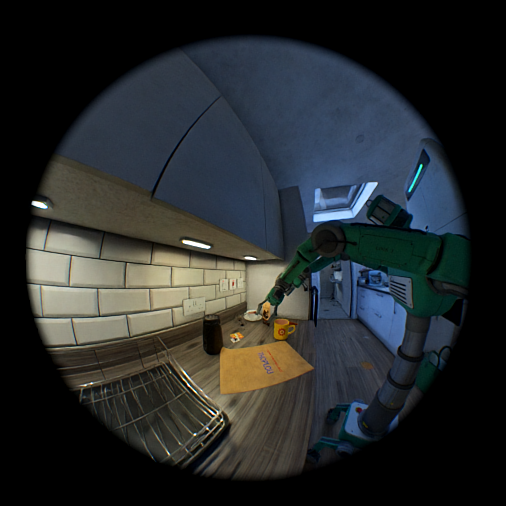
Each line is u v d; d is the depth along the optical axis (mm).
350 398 352
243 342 499
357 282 2003
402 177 479
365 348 899
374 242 159
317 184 1103
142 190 99
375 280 1423
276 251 660
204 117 167
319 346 1320
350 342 1170
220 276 748
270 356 379
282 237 878
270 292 470
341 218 1837
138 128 60
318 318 2359
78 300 108
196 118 147
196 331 507
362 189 1128
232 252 637
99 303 172
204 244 411
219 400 168
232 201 285
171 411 96
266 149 741
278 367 308
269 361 348
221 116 230
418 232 81
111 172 55
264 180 594
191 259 558
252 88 251
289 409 134
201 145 177
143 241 341
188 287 527
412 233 87
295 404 146
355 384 468
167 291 419
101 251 197
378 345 817
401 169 409
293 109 366
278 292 453
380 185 765
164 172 119
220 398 175
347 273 2438
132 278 293
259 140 655
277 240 708
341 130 410
